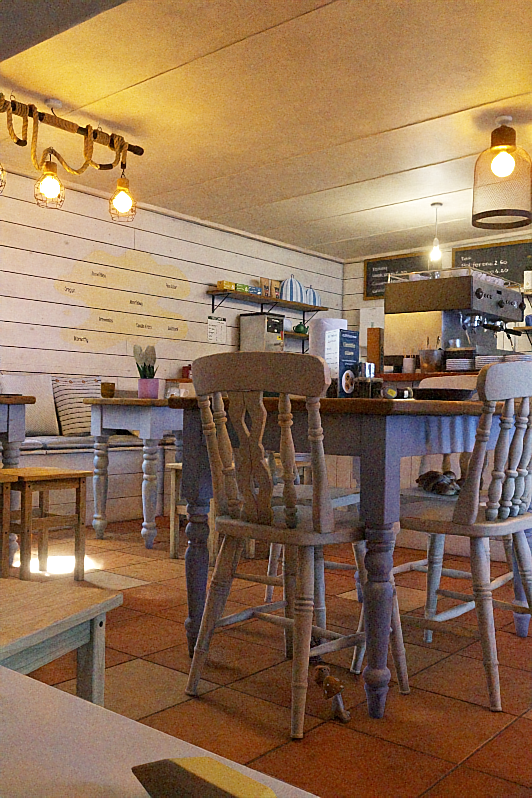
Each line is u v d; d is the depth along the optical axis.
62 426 4.819
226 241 6.195
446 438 2.055
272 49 3.216
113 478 4.733
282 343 6.150
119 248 5.346
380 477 1.813
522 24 3.021
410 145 4.353
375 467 1.823
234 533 1.901
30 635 0.962
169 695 1.951
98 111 3.854
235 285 6.092
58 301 4.962
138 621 2.605
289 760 1.607
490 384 1.891
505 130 3.910
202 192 5.236
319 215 5.840
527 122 4.022
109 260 5.278
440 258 6.820
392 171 4.809
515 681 2.099
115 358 5.328
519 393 1.957
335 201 5.467
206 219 5.916
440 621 2.084
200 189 5.168
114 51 3.228
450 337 4.213
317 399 1.729
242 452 1.878
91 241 5.160
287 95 3.674
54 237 4.934
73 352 5.056
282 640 2.425
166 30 3.056
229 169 4.757
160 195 5.278
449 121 4.004
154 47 3.195
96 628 1.145
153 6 2.878
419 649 2.361
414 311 4.239
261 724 1.785
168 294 5.708
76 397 4.913
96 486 4.140
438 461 3.961
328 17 2.962
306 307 6.735
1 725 0.427
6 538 2.927
